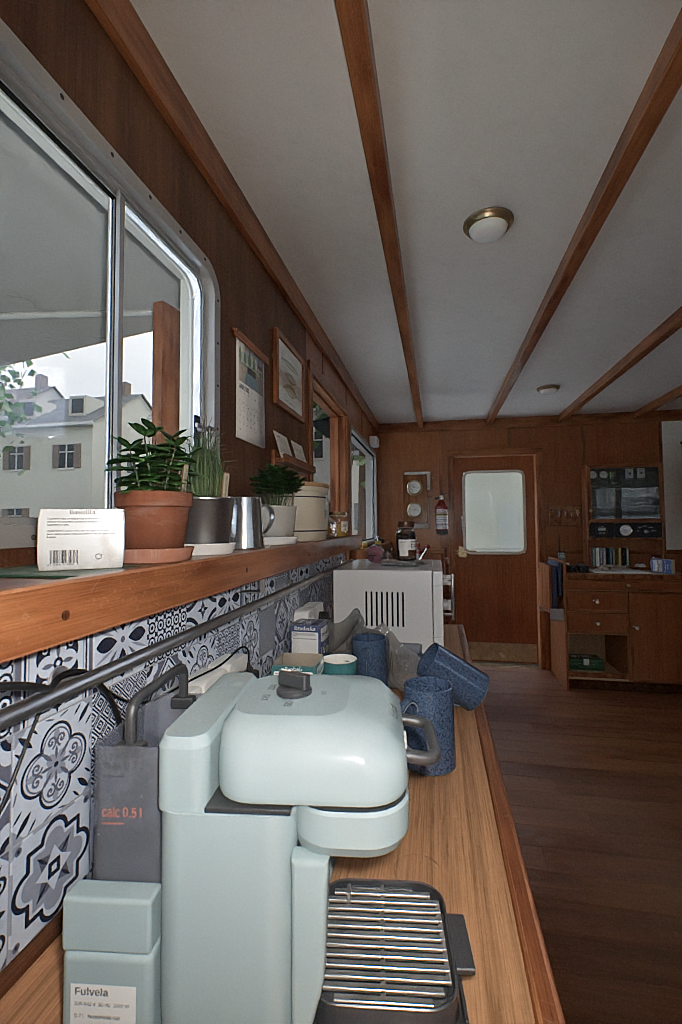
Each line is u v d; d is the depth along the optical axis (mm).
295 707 395
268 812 344
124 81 867
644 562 4036
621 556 4058
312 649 1147
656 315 2182
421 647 1330
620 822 2033
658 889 1661
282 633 1161
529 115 1103
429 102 1067
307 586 1390
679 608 3492
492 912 486
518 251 1657
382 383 3209
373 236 1564
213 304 1203
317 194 1362
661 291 1955
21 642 359
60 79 717
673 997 1285
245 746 353
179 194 1050
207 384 1197
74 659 497
